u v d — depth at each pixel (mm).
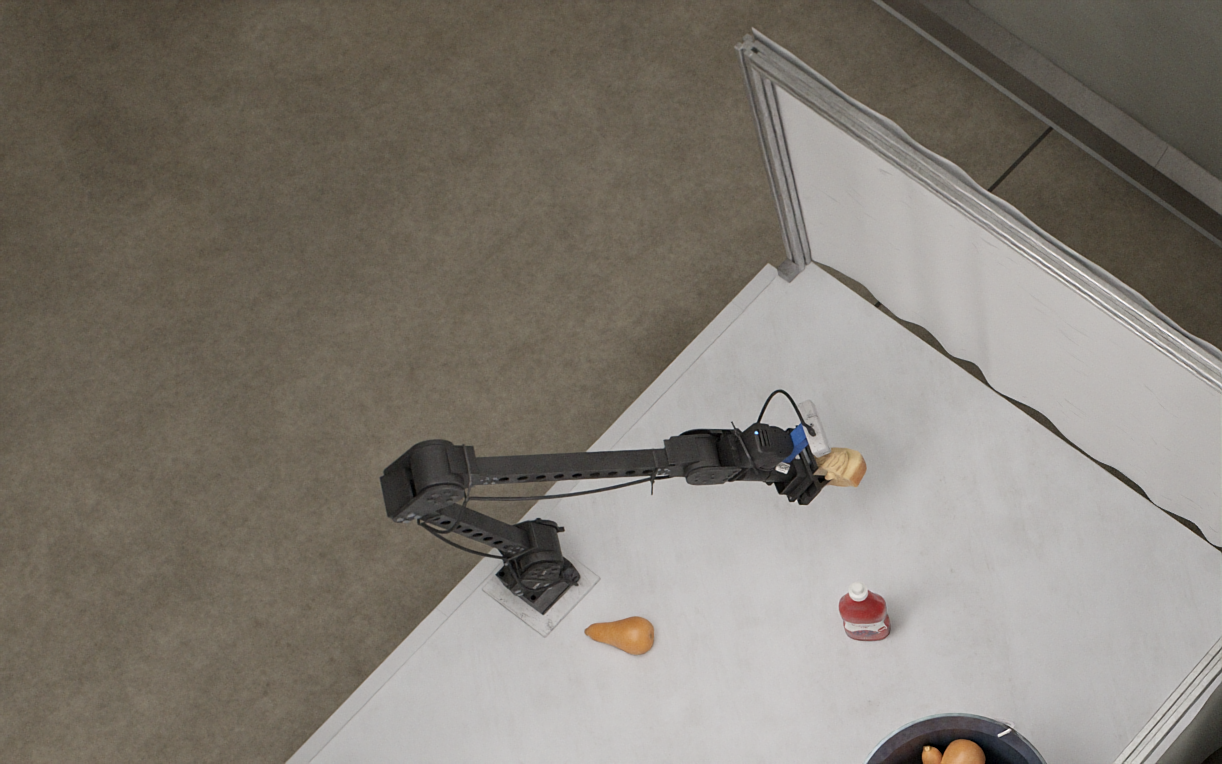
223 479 4328
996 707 3421
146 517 4306
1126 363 3096
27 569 4277
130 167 4504
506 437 4356
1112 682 3433
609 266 4454
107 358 4393
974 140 4535
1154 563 3485
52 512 4307
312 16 4598
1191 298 4446
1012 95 4556
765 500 3508
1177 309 4439
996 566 3482
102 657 4231
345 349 4402
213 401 4371
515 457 2969
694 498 3508
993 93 4563
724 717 3414
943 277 3287
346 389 4380
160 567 4280
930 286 3373
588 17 4602
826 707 3419
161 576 4275
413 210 4483
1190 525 4319
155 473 4330
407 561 4287
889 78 4571
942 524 3499
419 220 4478
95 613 4254
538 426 4363
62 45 4576
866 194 3199
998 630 3454
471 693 3421
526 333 4414
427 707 3414
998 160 4523
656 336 4415
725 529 3494
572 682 3427
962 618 3459
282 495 4320
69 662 4228
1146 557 3488
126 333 4408
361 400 4374
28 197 4484
